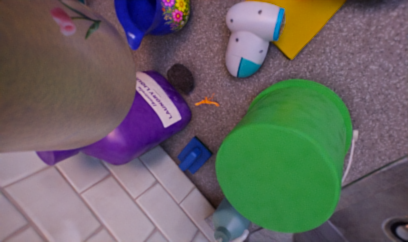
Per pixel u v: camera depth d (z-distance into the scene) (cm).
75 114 7.5
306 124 25.6
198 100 52.3
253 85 45.0
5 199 37.3
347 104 38.6
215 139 53.8
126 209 47.1
